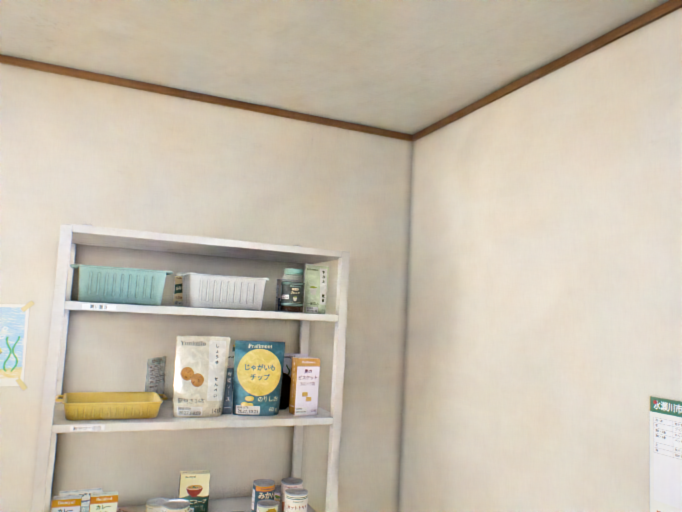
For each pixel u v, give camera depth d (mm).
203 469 2243
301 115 2508
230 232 2356
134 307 1786
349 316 2541
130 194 2211
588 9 1569
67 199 2121
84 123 2164
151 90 2259
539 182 1914
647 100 1554
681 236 1428
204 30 1802
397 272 2655
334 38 1810
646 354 1488
